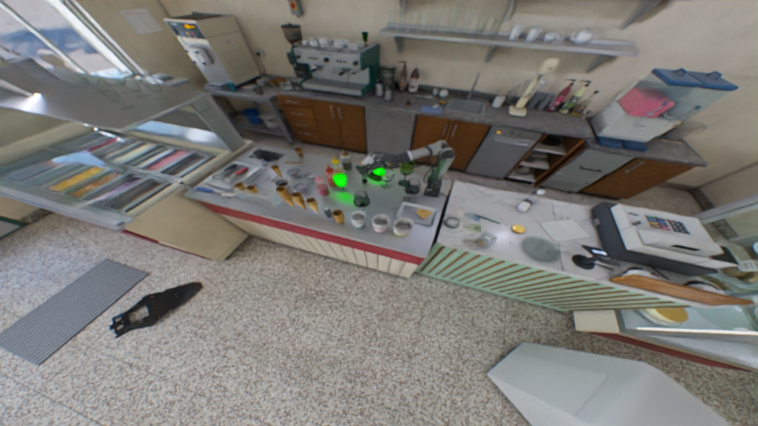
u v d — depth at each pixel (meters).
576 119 2.020
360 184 1.367
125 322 1.527
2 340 1.462
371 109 2.225
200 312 1.607
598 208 1.208
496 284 1.478
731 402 1.330
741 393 1.360
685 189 2.604
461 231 1.140
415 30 1.898
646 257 0.960
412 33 1.812
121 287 1.711
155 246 1.966
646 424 0.683
